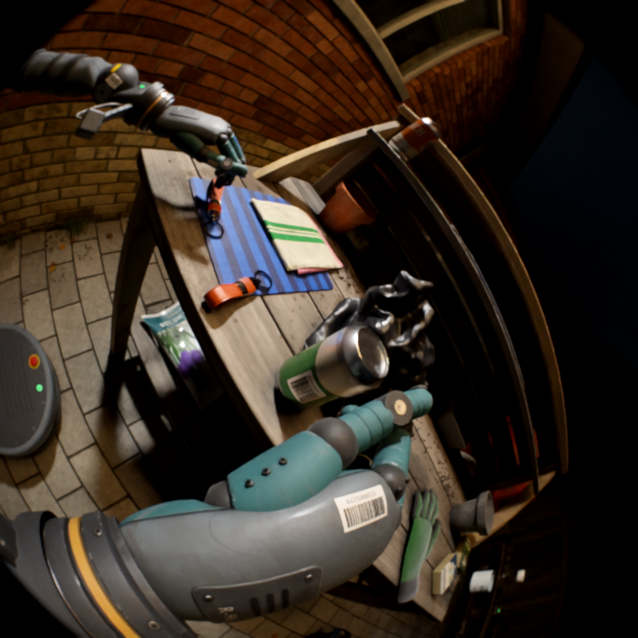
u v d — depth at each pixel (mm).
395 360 324
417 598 241
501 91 1140
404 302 314
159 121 176
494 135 2172
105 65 82
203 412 781
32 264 568
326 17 444
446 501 460
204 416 777
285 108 998
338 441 83
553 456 475
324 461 74
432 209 433
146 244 425
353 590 456
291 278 390
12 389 308
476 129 1897
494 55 651
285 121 1103
